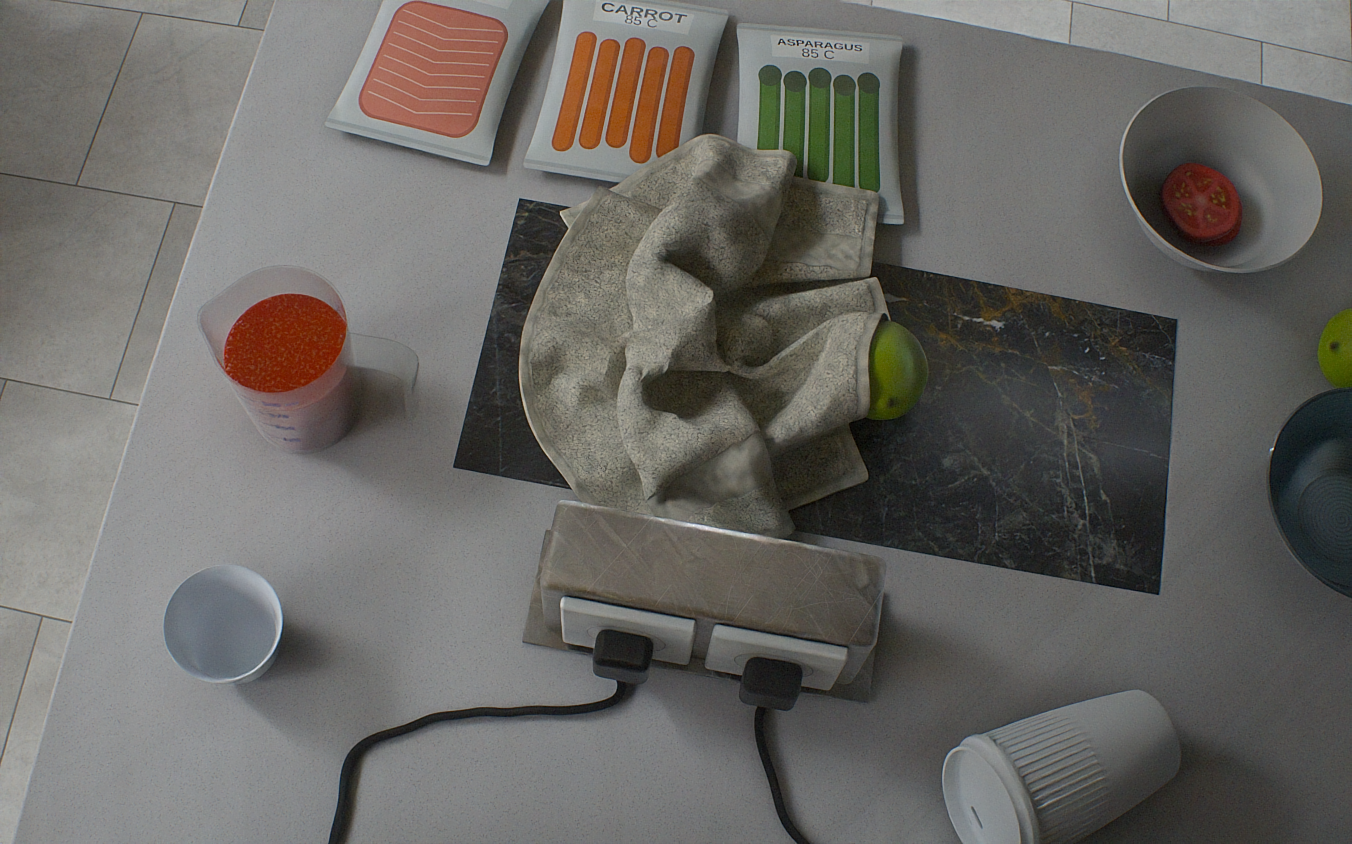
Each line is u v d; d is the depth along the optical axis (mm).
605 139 1241
